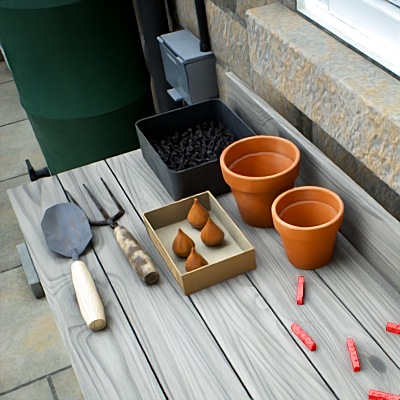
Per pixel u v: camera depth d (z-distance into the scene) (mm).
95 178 1151
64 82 1718
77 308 914
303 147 1010
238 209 1029
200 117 1208
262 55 1070
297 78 985
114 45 1723
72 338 873
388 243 876
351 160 1067
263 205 981
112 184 1135
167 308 905
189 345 853
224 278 937
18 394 1877
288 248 928
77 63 1691
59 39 1639
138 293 930
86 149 1866
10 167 2768
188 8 1515
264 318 882
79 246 1006
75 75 1710
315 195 947
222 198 1088
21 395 1873
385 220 863
